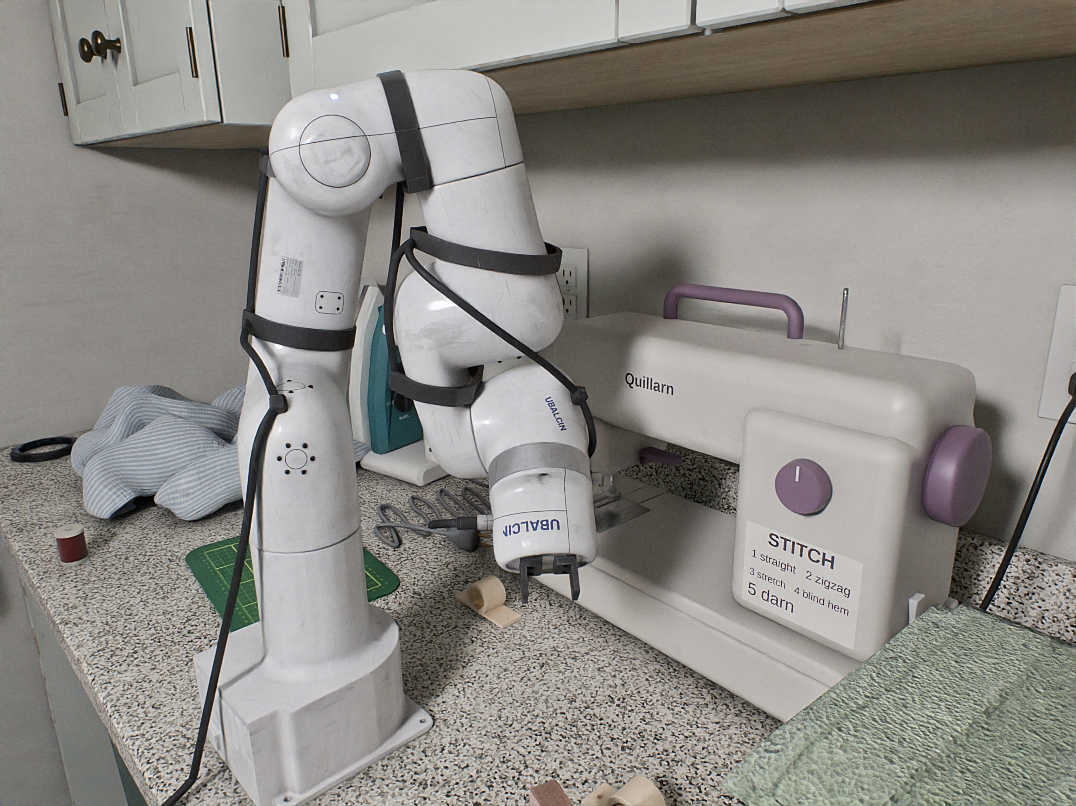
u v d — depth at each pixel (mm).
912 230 687
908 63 597
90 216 1287
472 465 570
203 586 809
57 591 808
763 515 579
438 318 524
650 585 667
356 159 462
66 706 1394
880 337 728
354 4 718
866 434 516
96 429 1101
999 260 641
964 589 696
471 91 479
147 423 1096
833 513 533
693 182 847
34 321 1261
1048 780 308
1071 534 643
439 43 626
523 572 512
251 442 501
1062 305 610
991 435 673
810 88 729
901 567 524
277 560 521
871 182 705
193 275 1422
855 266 732
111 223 1311
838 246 740
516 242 511
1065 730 336
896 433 504
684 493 920
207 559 867
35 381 1279
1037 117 601
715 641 622
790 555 566
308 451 500
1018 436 657
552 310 536
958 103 639
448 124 477
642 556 711
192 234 1407
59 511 1008
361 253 618
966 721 342
